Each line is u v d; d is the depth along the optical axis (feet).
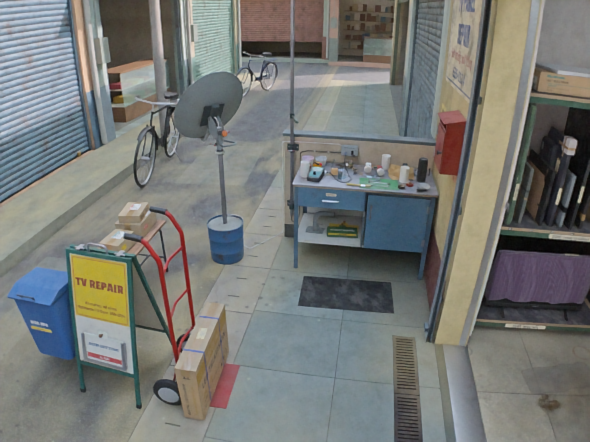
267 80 40.532
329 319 10.082
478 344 9.224
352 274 11.760
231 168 19.020
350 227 12.157
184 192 16.657
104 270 7.125
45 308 7.111
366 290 11.089
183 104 10.173
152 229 10.842
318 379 8.420
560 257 8.718
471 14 7.858
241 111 28.864
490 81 6.663
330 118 27.245
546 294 9.136
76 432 7.018
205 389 7.449
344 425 7.419
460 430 7.205
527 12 6.063
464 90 8.350
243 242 12.362
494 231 7.829
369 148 11.862
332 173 11.309
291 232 13.503
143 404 7.726
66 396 7.741
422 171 10.798
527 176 7.988
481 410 7.590
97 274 7.177
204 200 16.001
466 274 8.361
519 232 8.269
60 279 7.524
